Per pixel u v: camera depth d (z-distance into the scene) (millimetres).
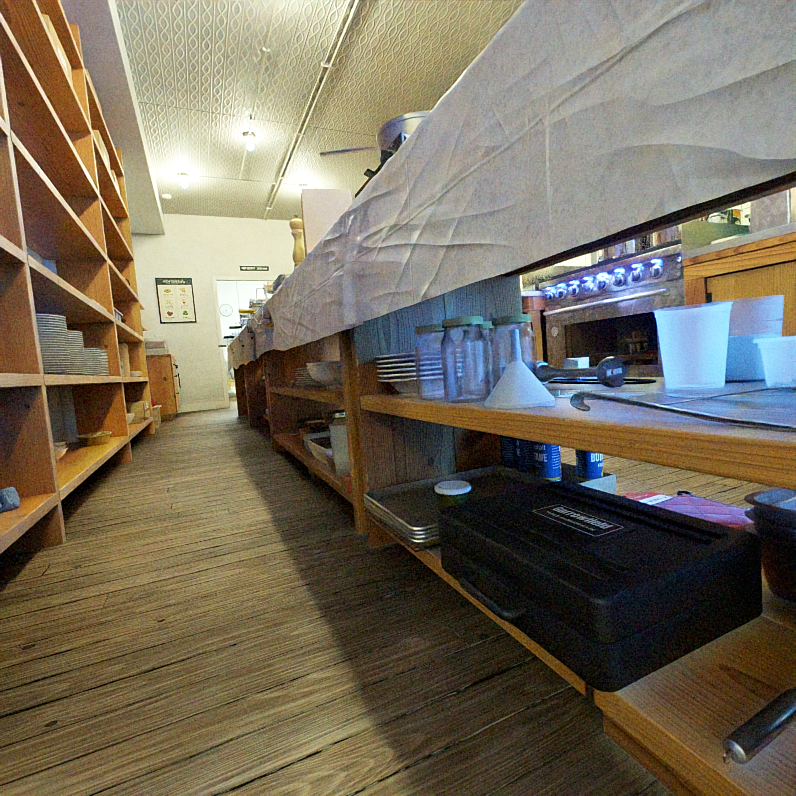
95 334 2977
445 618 919
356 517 1415
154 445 3785
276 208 7414
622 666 526
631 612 530
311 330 1463
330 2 3327
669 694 517
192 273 7435
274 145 5354
